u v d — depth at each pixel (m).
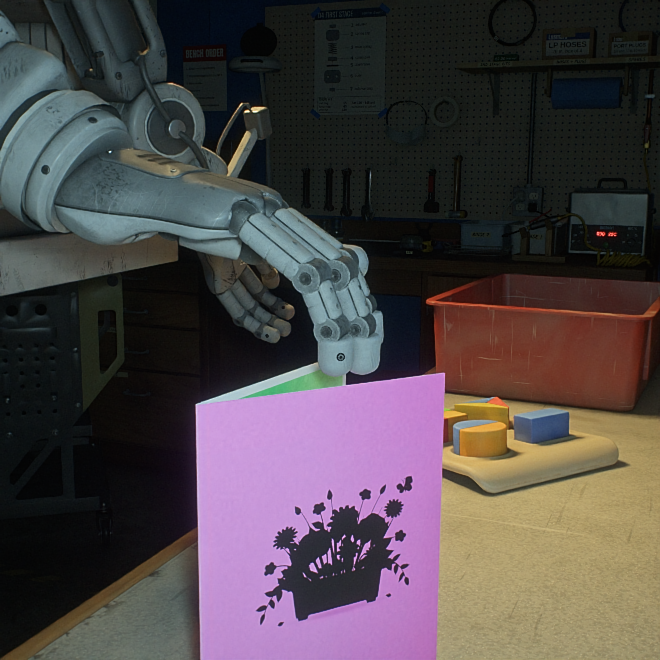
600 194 3.063
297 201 3.791
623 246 3.059
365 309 0.387
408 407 0.433
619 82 3.105
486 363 1.107
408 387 0.431
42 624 2.424
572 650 0.533
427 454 0.443
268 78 3.754
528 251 3.017
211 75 3.879
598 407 1.062
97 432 3.663
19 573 2.725
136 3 0.707
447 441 0.889
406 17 3.493
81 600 2.560
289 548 0.412
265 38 3.357
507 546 0.678
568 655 0.527
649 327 1.080
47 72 0.396
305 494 0.411
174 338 3.450
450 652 0.529
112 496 3.366
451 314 1.113
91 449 3.514
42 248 0.813
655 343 1.194
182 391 3.474
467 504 0.762
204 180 0.382
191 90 3.927
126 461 3.711
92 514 3.191
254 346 3.788
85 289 2.808
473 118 3.456
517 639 0.544
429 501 0.448
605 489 0.801
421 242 3.088
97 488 3.091
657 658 0.525
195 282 3.375
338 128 3.671
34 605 2.529
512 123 3.403
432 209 3.574
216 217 0.370
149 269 3.444
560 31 3.120
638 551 0.672
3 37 0.415
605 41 3.234
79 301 2.809
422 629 0.459
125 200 0.381
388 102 3.574
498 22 3.365
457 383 1.129
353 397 0.416
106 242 0.396
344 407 0.415
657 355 1.250
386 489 0.434
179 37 3.911
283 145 3.776
